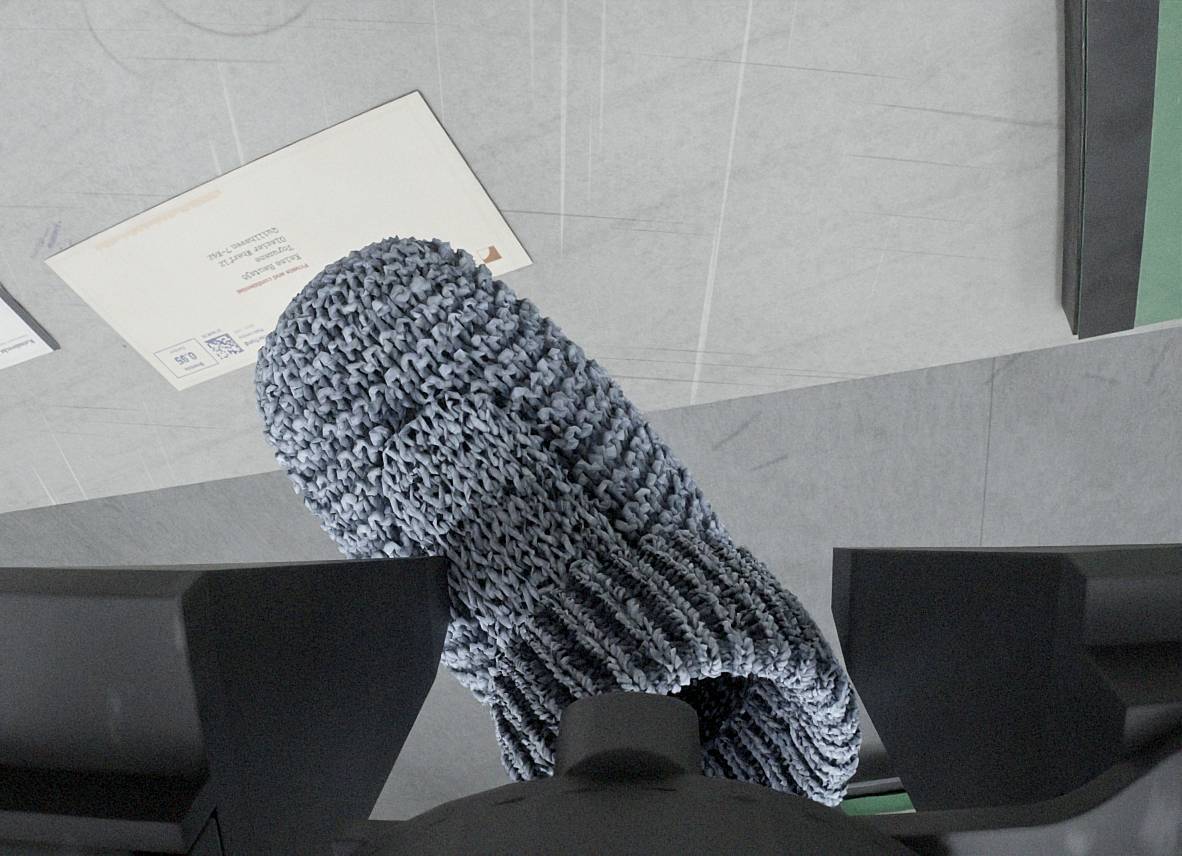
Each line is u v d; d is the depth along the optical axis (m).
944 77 0.467
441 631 0.166
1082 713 0.088
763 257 0.548
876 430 1.918
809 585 2.308
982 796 0.111
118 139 0.486
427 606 0.156
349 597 0.130
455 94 0.474
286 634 0.114
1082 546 0.111
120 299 0.561
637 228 0.533
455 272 0.179
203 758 0.096
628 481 0.175
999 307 0.574
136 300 0.561
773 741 0.178
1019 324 0.584
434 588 0.161
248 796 0.105
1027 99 0.474
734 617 0.150
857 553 0.150
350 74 0.465
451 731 2.850
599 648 0.148
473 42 0.454
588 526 0.171
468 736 2.874
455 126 0.487
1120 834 0.078
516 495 0.172
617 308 0.574
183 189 0.509
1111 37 0.420
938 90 0.472
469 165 0.503
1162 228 0.497
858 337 0.591
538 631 0.159
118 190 0.508
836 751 0.158
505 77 0.468
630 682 0.142
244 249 0.537
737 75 0.468
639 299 0.569
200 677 0.096
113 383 0.613
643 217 0.528
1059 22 0.444
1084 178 0.477
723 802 0.066
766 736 0.181
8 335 0.579
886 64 0.462
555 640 0.157
